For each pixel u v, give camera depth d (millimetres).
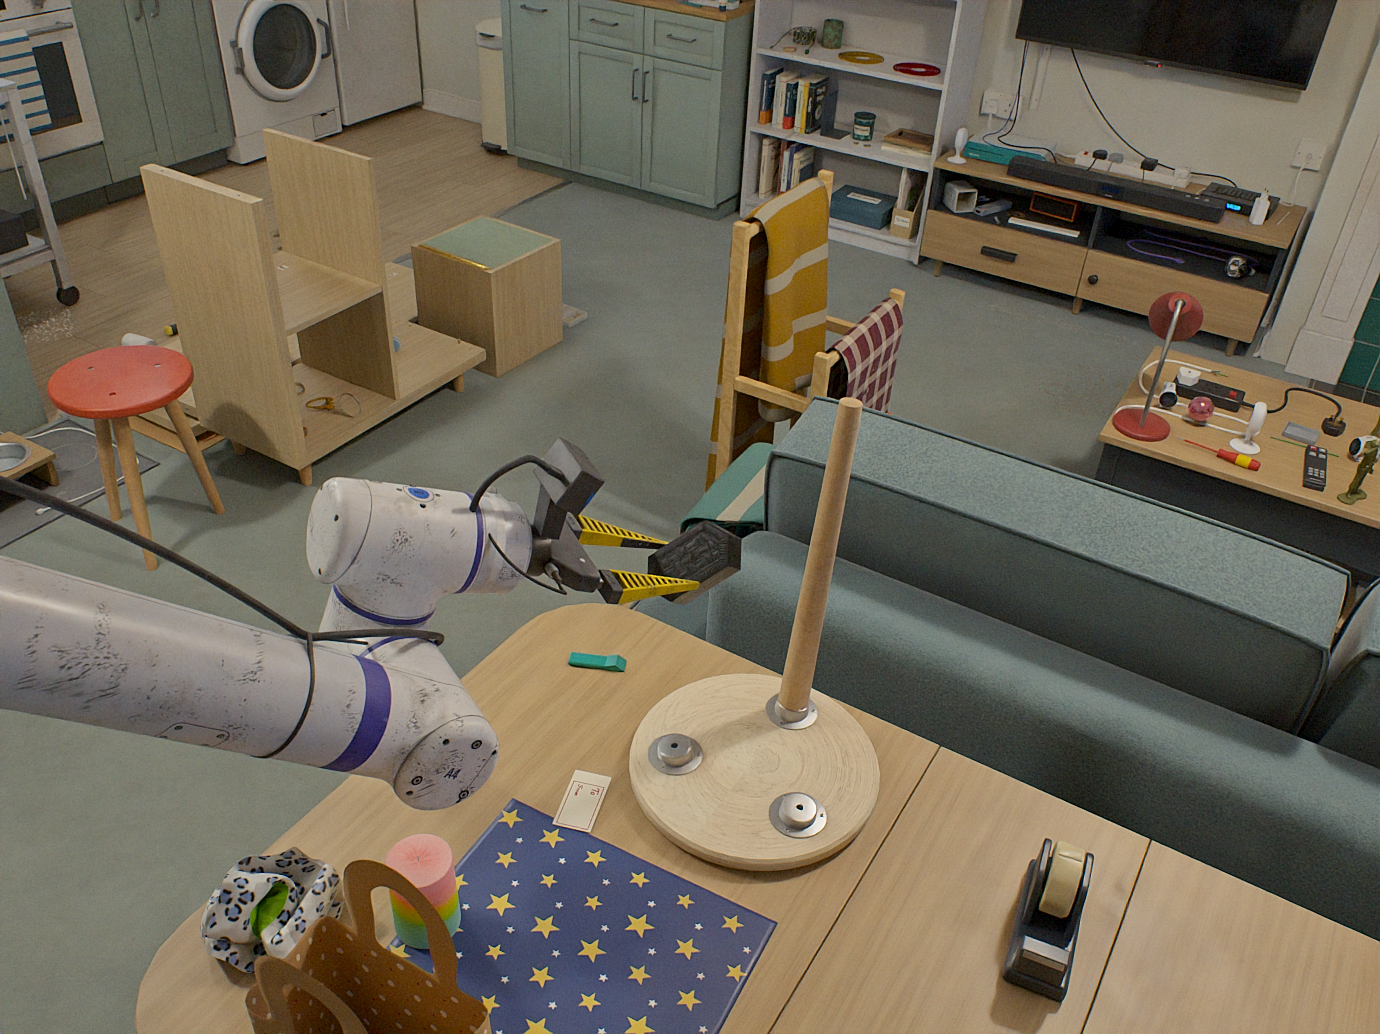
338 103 5359
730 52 4381
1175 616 1428
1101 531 1488
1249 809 1339
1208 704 1448
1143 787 1398
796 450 1638
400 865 1146
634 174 4817
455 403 3501
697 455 3326
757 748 1396
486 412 3466
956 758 1429
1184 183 4030
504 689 1492
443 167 5155
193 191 2669
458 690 1046
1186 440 2675
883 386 2787
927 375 3780
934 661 1498
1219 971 1203
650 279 4288
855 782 1359
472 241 3615
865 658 1541
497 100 5181
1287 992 1187
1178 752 1379
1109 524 1495
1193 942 1230
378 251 2980
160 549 857
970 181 4542
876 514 1595
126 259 4227
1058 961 1139
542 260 3616
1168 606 1425
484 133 5328
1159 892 1280
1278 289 4134
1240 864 1377
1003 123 4366
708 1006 1145
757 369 2819
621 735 1436
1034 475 1566
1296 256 4050
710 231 4690
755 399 2869
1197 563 1442
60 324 3798
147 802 2233
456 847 1288
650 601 1870
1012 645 1514
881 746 1440
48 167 4306
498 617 2717
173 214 2753
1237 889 1288
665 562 1292
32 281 4047
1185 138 4057
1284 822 1323
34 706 773
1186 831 1395
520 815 1328
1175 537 1474
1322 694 1465
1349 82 3720
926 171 4313
